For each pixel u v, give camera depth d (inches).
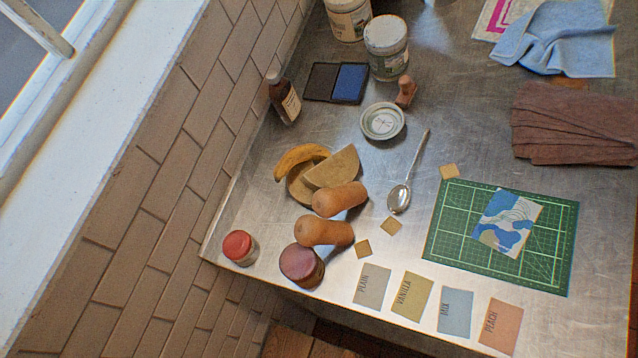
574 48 35.16
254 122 36.99
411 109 36.70
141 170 26.02
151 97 24.02
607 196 29.80
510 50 36.22
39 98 24.73
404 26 34.98
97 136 23.57
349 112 38.13
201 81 29.43
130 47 26.24
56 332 22.86
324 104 39.19
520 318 27.73
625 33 34.93
